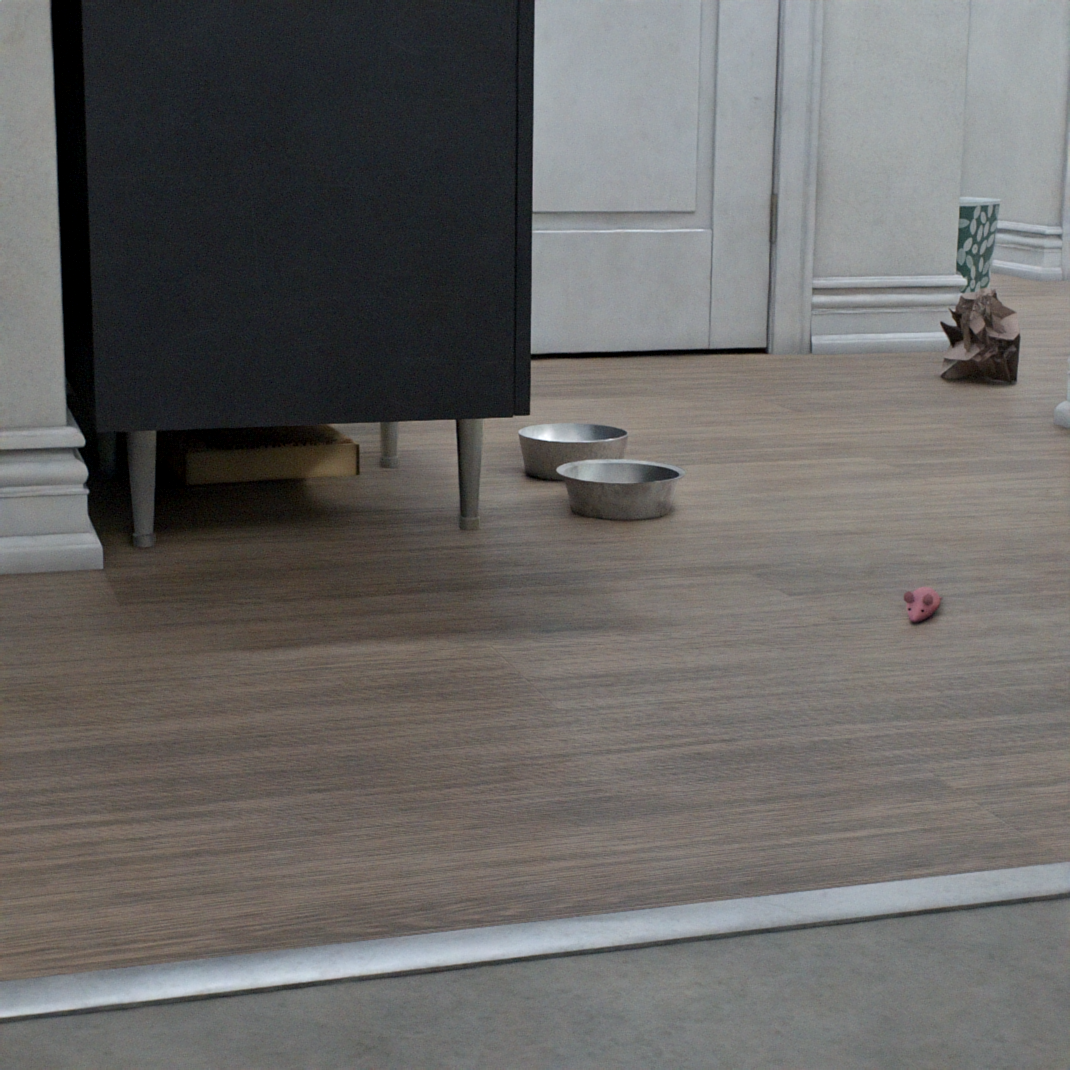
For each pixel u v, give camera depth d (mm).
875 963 1138
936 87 3776
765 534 2241
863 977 1120
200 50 2014
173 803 1378
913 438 2880
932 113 3785
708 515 2338
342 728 1544
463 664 1720
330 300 2104
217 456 2484
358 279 2108
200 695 1623
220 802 1381
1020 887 1237
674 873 1266
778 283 3754
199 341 2073
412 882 1246
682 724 1564
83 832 1322
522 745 1509
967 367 3489
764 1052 1031
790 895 1220
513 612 1893
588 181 3622
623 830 1338
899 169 3789
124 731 1530
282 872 1259
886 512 2368
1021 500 2448
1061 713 1604
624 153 3631
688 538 2216
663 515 2335
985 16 5606
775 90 3689
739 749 1506
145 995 1077
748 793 1412
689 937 1164
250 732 1531
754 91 3676
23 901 1209
